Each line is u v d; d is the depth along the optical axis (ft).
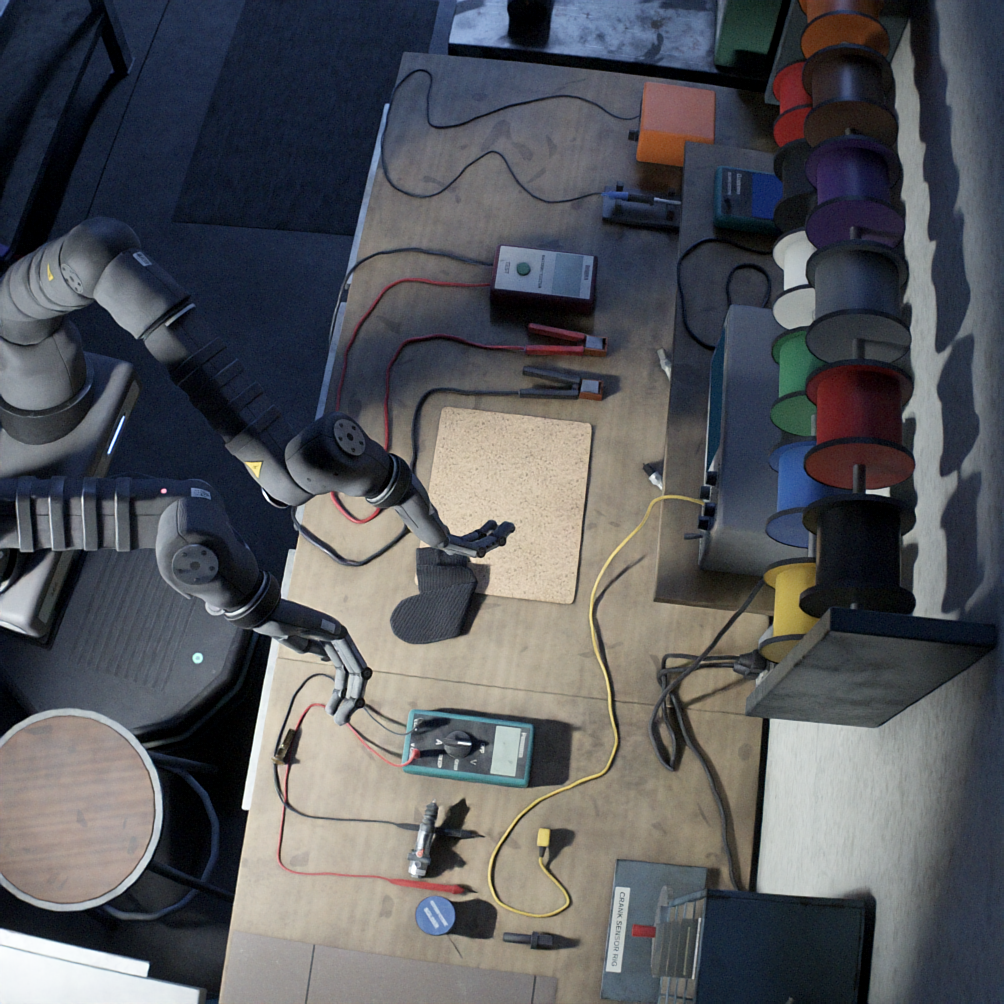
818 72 3.850
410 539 5.916
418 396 6.207
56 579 5.603
